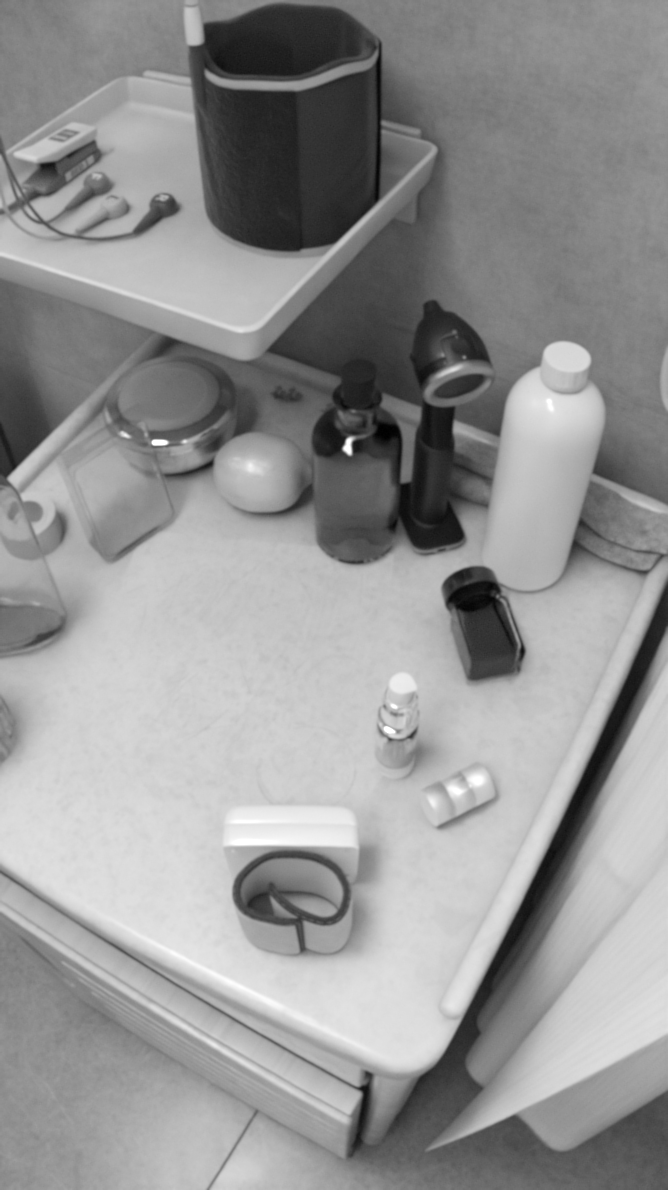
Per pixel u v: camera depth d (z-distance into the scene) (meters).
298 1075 0.728
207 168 0.585
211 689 0.667
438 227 0.710
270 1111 0.992
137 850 0.599
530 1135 1.148
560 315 0.712
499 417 0.825
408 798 0.616
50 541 0.733
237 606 0.707
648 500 0.743
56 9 0.720
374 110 0.561
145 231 0.631
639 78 0.542
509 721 0.647
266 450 0.717
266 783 0.625
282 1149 1.149
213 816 0.612
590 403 0.576
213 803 0.617
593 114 0.577
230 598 0.712
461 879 0.583
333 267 0.578
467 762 0.630
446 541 0.727
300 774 0.628
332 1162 1.137
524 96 0.592
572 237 0.656
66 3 0.711
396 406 0.810
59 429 0.804
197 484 0.778
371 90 0.543
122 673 0.676
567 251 0.667
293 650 0.684
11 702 0.664
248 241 0.603
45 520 0.727
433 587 0.713
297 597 0.711
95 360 1.072
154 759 0.636
